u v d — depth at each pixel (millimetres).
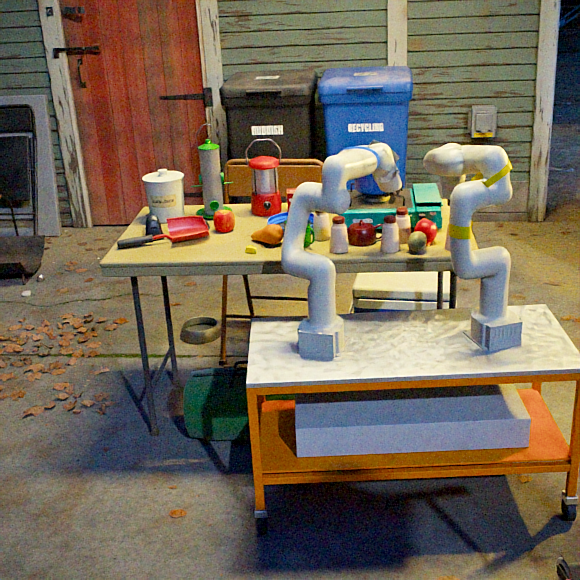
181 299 4188
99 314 4073
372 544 2447
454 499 2617
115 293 4306
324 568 2366
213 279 4409
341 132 4318
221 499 2682
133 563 2427
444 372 2300
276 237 2695
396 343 2476
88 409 3246
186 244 2781
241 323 3885
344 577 2328
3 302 4277
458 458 2443
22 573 2412
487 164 2273
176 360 3355
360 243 2667
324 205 2356
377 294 3364
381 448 2476
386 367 2344
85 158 5151
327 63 4758
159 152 5081
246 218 3002
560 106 7990
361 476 2430
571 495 2454
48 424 3153
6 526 2613
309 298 2414
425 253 2587
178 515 2615
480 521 2514
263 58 4782
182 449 2957
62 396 3342
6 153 5027
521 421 2436
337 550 2432
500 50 4621
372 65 4732
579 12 10186
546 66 4599
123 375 3486
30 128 4984
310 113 4407
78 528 2586
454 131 4831
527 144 4814
